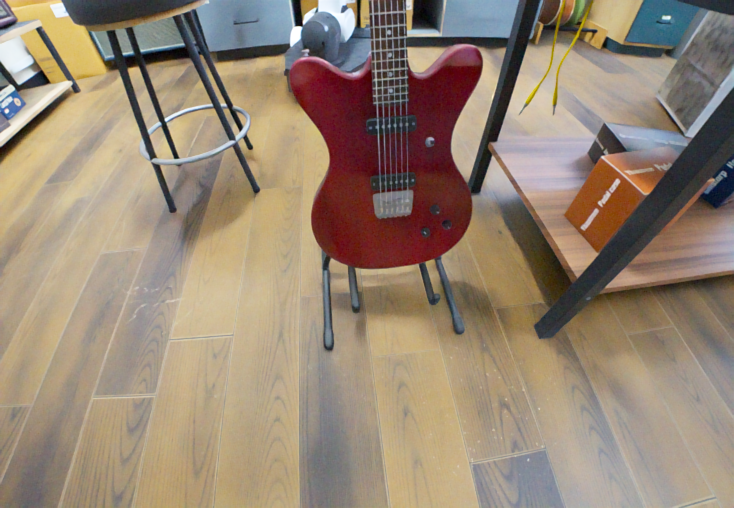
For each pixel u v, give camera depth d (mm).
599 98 1493
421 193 596
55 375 649
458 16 1763
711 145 296
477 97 1455
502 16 1771
